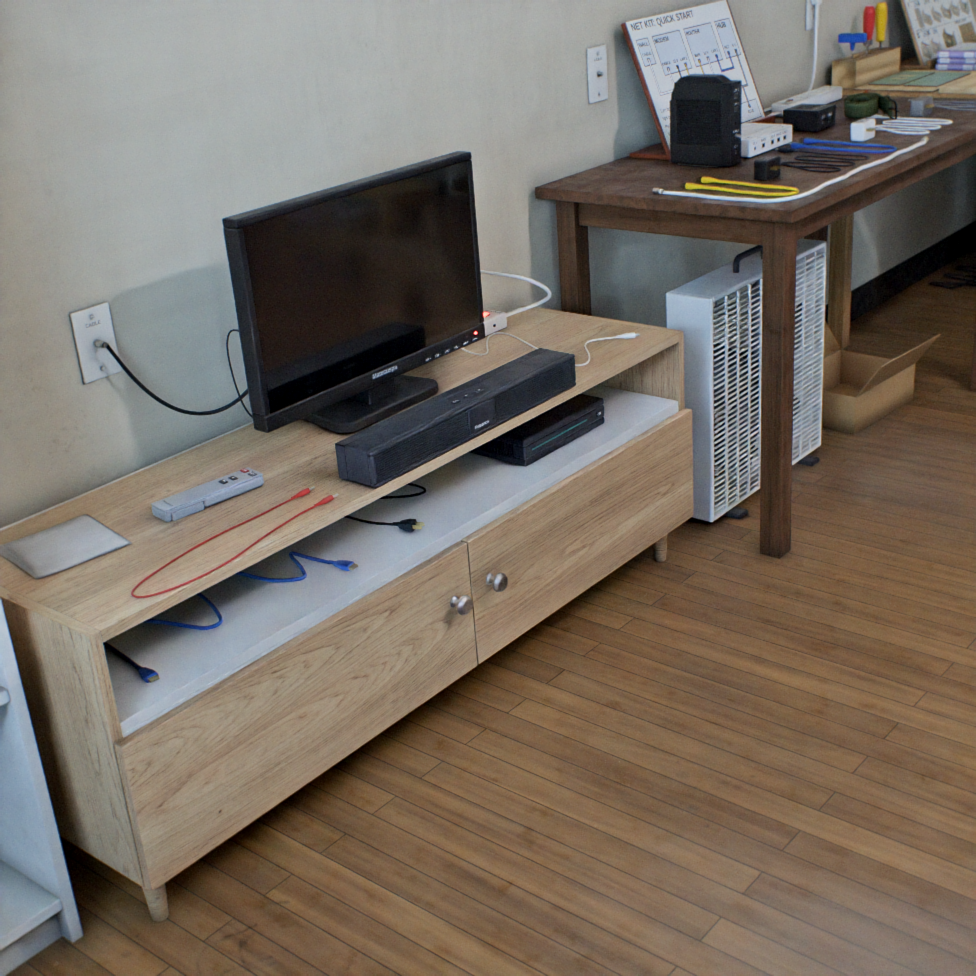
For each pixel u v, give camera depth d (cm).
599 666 251.3
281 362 217.4
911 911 188.0
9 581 188.9
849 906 189.7
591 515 253.2
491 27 269.2
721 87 283.8
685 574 281.4
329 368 225.9
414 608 218.8
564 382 240.3
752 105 327.8
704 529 299.8
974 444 331.1
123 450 222.4
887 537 289.9
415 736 235.1
